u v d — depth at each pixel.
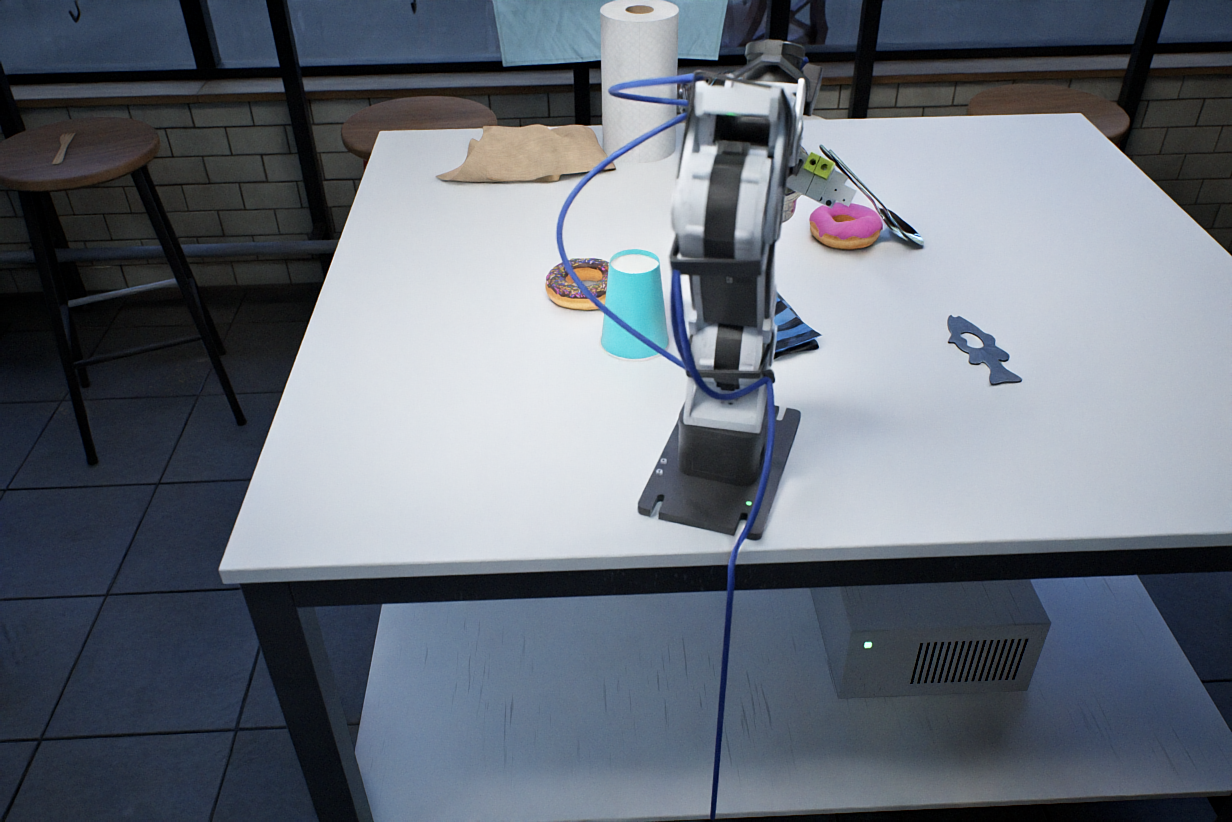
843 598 1.483
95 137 2.166
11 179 2.002
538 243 1.501
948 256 1.459
